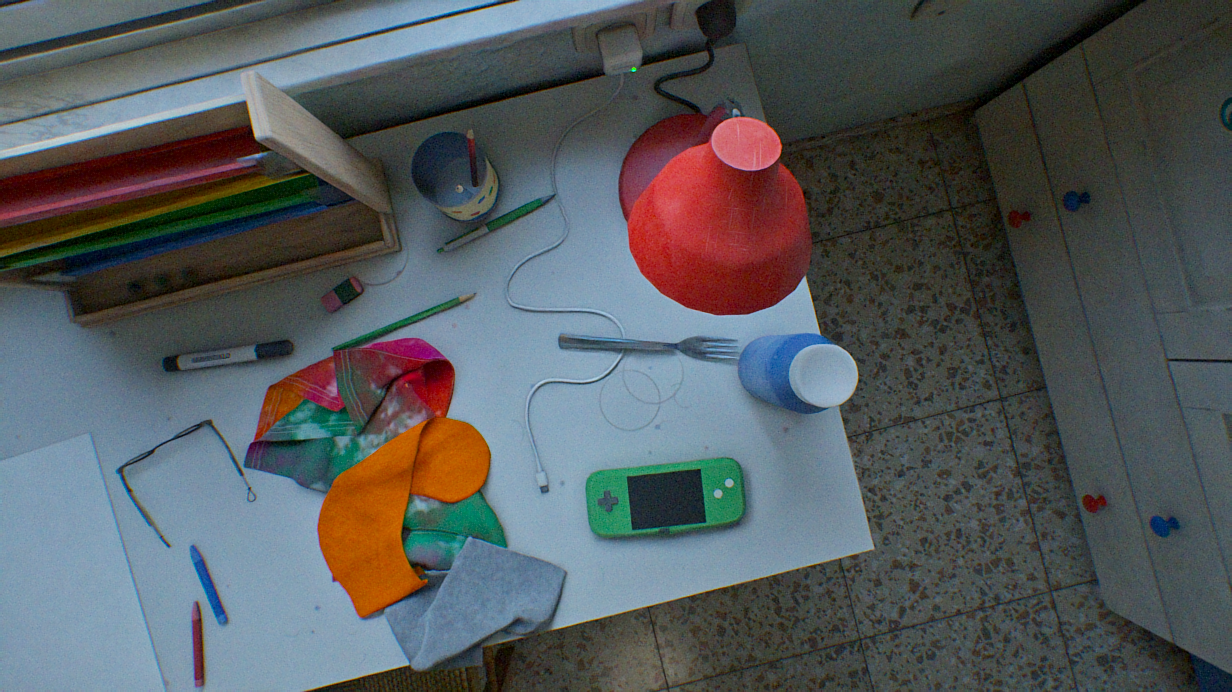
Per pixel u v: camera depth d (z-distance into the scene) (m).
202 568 0.849
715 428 0.862
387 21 0.663
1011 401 1.602
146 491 0.859
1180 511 1.233
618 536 0.842
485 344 0.865
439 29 0.665
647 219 0.544
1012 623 1.586
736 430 0.862
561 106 0.874
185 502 0.859
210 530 0.858
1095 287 1.304
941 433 1.599
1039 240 1.432
